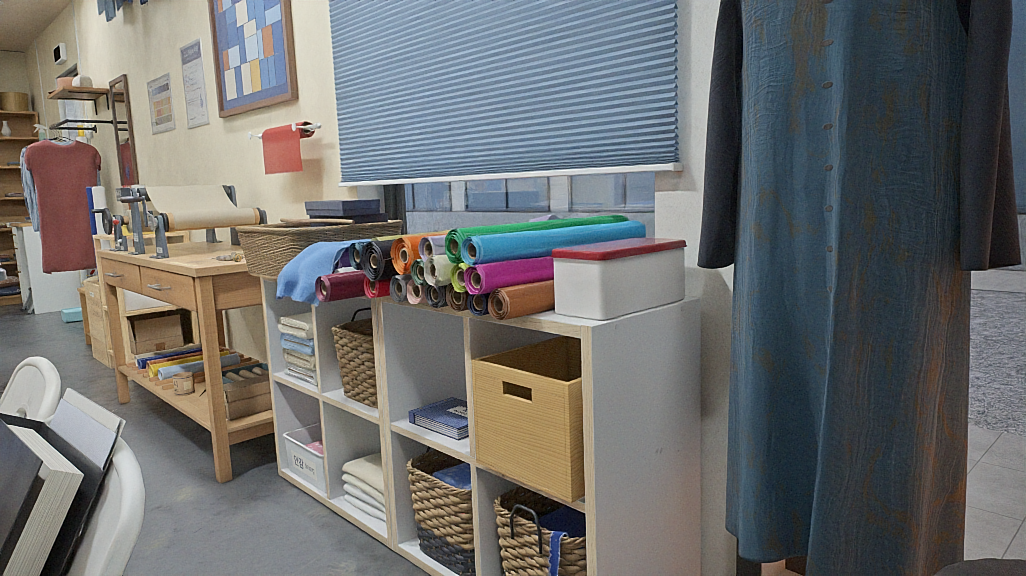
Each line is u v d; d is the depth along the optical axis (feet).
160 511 7.436
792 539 3.751
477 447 5.157
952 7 3.229
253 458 8.823
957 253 3.392
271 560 6.352
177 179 13.568
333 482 7.305
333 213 7.217
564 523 5.278
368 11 7.702
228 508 7.442
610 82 5.359
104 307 13.515
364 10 7.780
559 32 5.695
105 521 2.182
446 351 6.551
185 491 7.916
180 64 12.626
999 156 3.268
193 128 12.549
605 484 4.444
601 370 4.323
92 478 2.321
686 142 5.043
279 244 6.845
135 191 9.839
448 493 5.645
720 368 5.073
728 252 4.080
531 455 4.713
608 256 4.315
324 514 7.215
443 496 5.735
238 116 10.981
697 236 5.075
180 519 7.232
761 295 3.607
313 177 9.375
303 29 9.059
